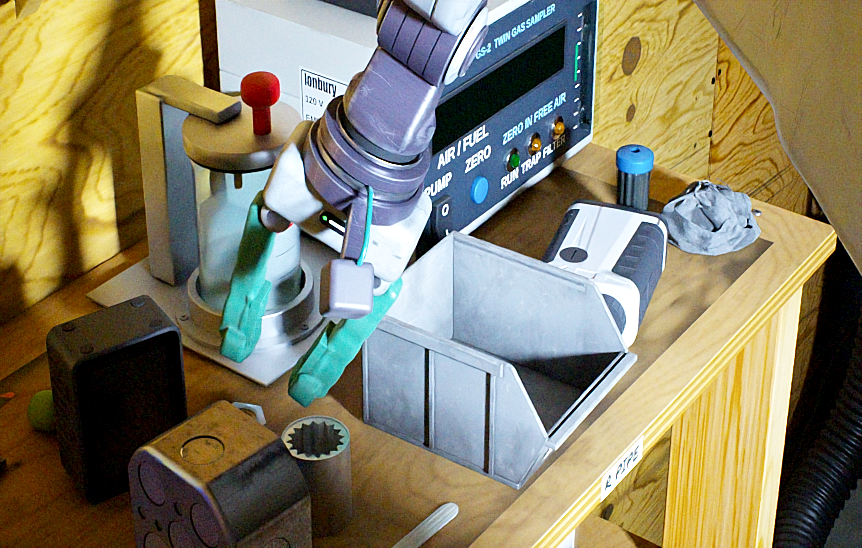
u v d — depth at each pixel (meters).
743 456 1.307
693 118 1.978
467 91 1.131
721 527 1.348
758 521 1.323
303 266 1.121
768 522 1.343
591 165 1.302
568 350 1.033
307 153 0.868
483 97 1.151
